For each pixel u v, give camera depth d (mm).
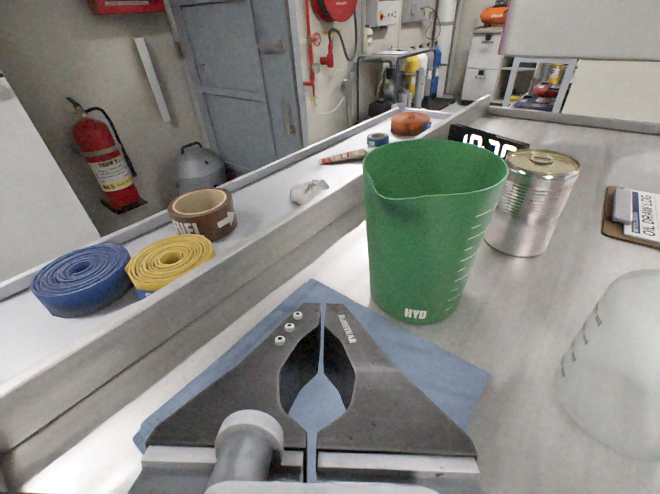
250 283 376
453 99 4451
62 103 1652
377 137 840
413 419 91
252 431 74
